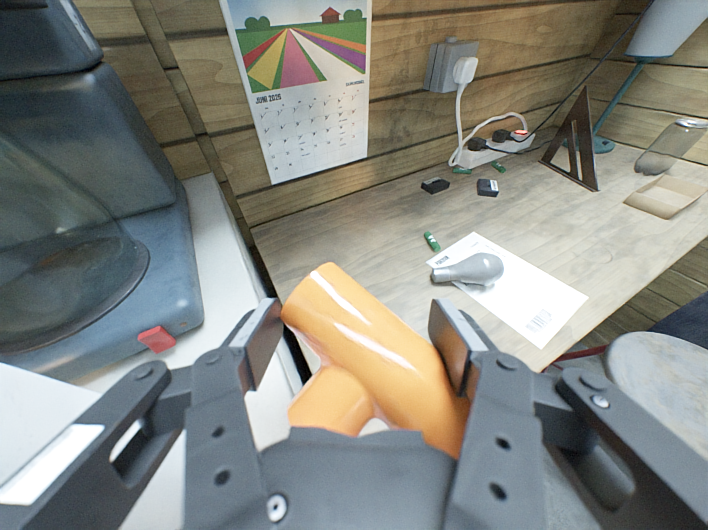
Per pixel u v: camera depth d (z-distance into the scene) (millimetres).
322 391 99
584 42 674
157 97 337
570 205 540
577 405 59
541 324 349
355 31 392
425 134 614
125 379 67
